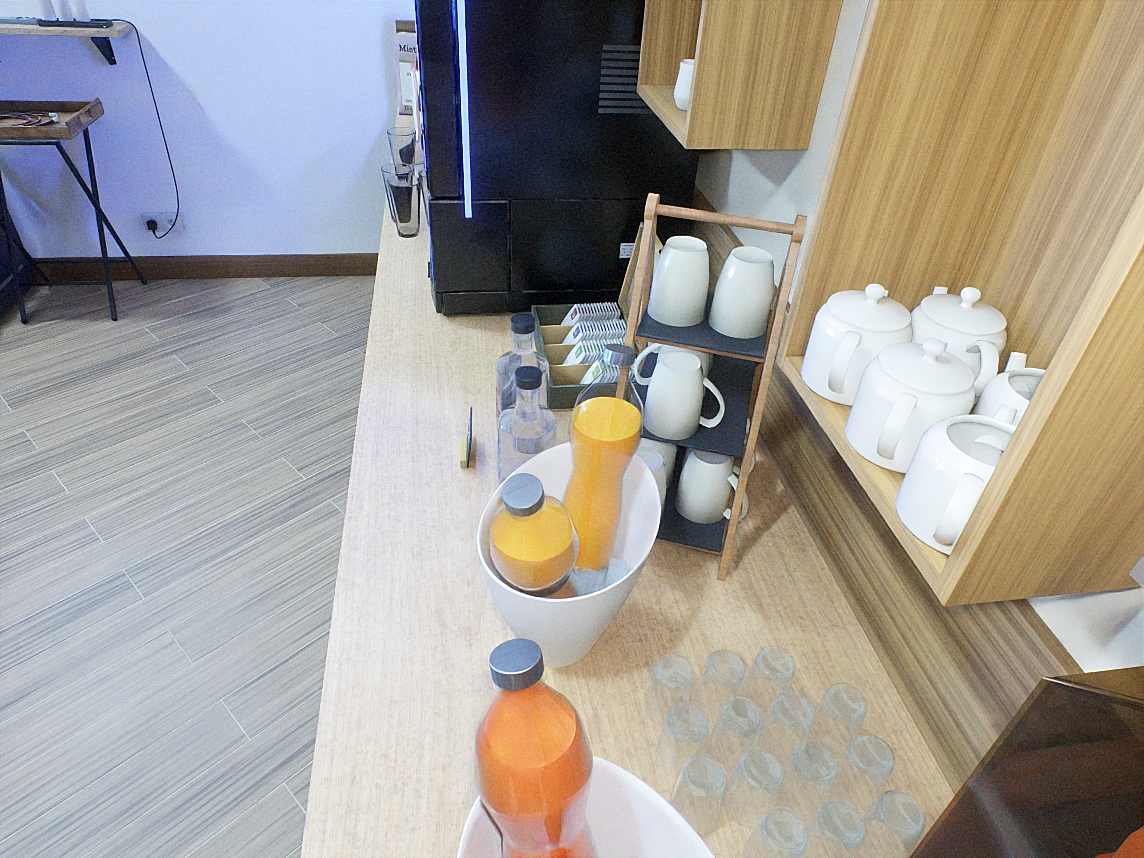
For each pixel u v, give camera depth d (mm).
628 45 1380
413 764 850
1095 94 631
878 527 984
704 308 1047
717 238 1522
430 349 1563
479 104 1402
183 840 1623
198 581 2190
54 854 1587
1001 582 563
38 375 2968
